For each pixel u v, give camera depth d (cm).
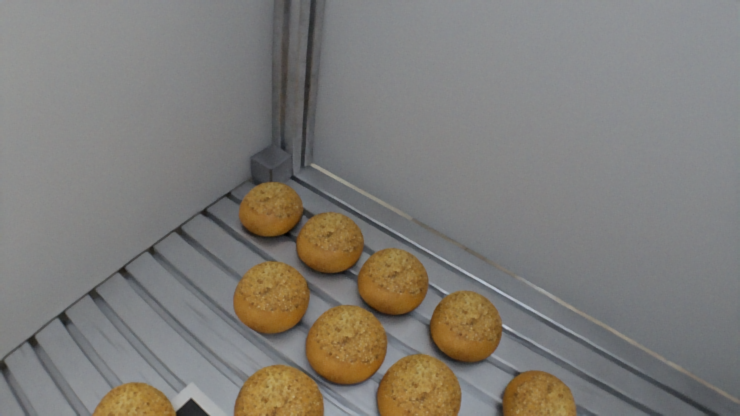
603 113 31.2
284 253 44.0
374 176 50.8
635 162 31.5
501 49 33.7
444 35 36.0
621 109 30.1
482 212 44.2
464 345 35.6
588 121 32.4
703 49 23.7
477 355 35.6
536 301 43.4
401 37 38.6
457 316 36.8
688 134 27.5
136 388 27.6
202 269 40.8
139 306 36.2
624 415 33.5
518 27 31.7
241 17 37.5
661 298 35.9
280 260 43.2
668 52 25.5
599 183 34.6
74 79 25.9
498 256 46.1
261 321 35.1
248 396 29.0
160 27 30.4
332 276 42.6
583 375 37.5
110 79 28.8
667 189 30.8
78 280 34.4
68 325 34.2
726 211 28.0
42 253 29.6
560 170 36.4
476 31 34.1
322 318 35.5
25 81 22.5
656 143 29.6
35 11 20.7
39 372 29.0
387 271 39.6
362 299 41.0
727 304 31.4
